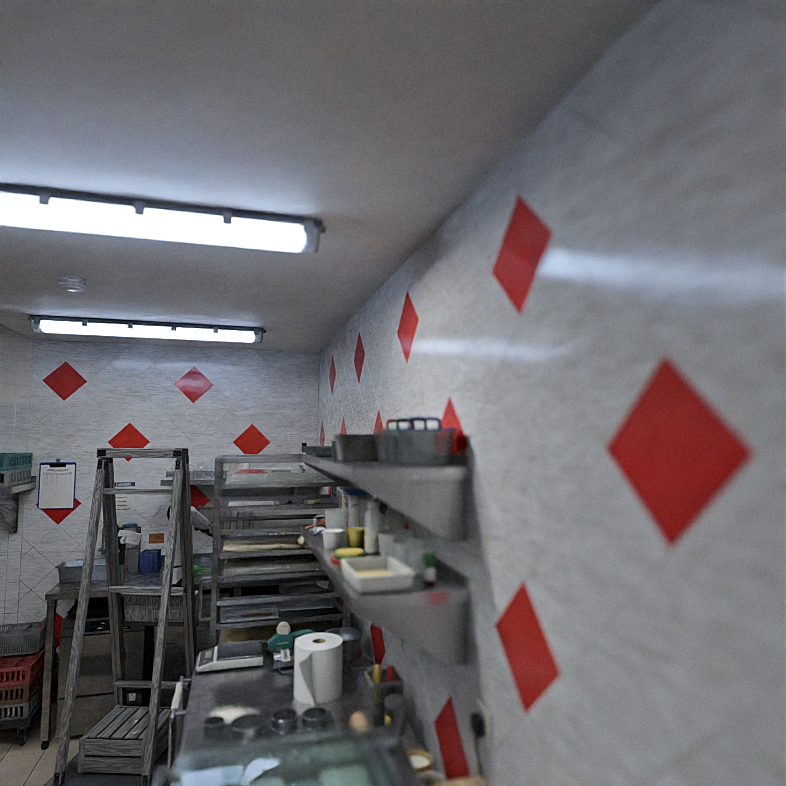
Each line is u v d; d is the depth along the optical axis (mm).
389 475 1414
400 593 1408
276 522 4201
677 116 794
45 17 880
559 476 1063
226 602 2500
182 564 2994
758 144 667
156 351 4055
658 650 804
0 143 1262
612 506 911
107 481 2962
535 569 1139
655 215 832
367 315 2717
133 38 926
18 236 1854
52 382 3856
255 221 1634
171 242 1906
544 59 974
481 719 1330
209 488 4087
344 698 1999
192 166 1366
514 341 1250
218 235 1619
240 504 2715
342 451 1762
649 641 822
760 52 668
